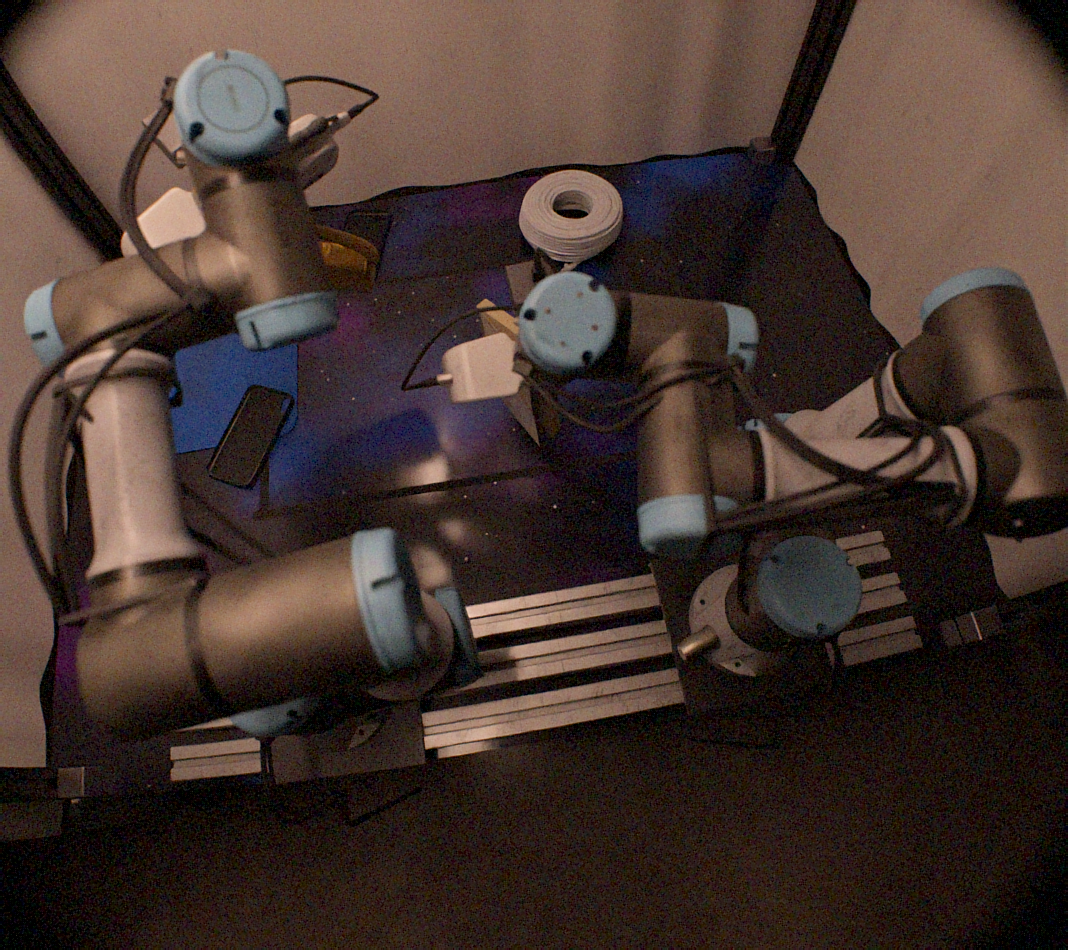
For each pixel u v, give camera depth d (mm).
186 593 287
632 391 867
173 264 319
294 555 300
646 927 1246
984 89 613
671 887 1278
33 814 770
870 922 1218
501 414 858
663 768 1385
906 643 672
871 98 804
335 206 1272
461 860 1317
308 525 798
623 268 960
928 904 1222
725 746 1399
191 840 1336
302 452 843
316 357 908
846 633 680
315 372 897
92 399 308
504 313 650
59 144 810
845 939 1208
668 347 384
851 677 1451
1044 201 575
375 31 786
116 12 669
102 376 276
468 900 1281
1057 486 297
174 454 331
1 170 725
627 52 864
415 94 881
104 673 264
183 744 687
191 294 311
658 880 1286
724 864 1293
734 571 647
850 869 1271
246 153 302
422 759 635
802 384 863
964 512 324
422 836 1339
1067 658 1432
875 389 430
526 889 1288
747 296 931
